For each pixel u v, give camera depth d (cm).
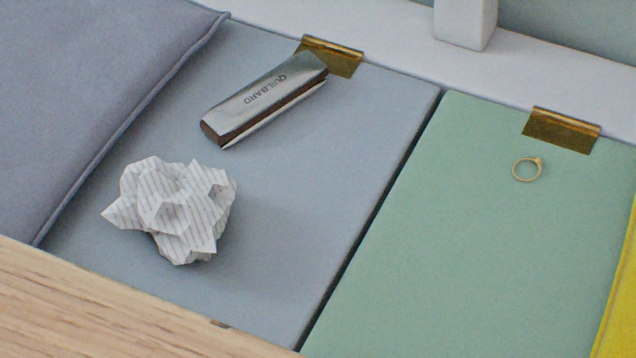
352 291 85.5
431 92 95.6
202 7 99.6
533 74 96.1
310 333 83.8
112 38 95.7
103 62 94.2
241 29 100.9
